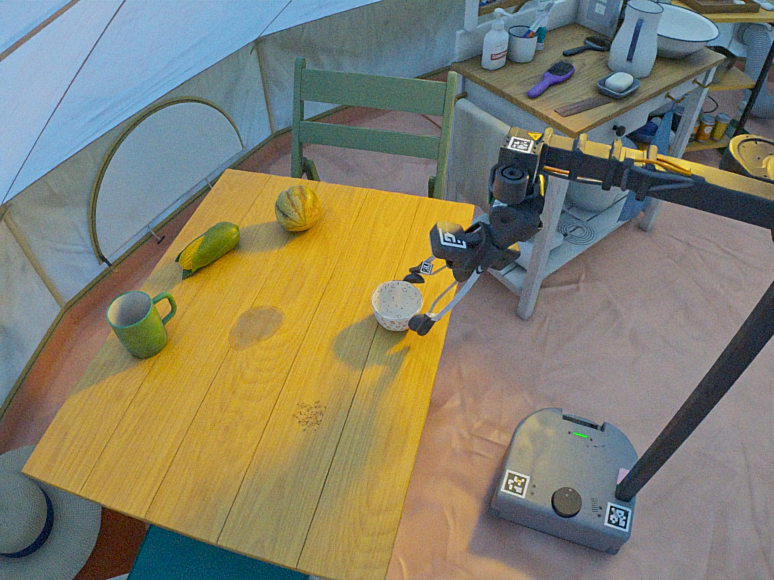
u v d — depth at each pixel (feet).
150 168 6.209
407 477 2.622
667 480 4.829
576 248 6.334
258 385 2.979
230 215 3.923
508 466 4.453
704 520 4.551
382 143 4.524
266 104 7.633
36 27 1.313
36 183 5.020
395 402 2.900
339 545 2.407
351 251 3.655
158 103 5.967
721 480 4.792
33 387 5.439
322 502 2.543
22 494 3.371
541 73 4.884
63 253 5.622
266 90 7.496
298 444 2.745
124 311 3.083
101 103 4.082
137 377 3.016
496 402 5.447
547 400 5.445
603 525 4.090
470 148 5.135
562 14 5.497
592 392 5.491
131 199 6.137
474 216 7.302
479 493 4.831
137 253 6.589
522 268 6.135
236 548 2.396
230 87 6.889
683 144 6.030
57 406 5.446
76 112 3.861
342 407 2.884
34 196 5.055
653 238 6.976
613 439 4.578
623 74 4.634
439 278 3.482
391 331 3.212
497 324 6.100
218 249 3.519
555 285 6.469
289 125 8.129
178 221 7.013
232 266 3.583
